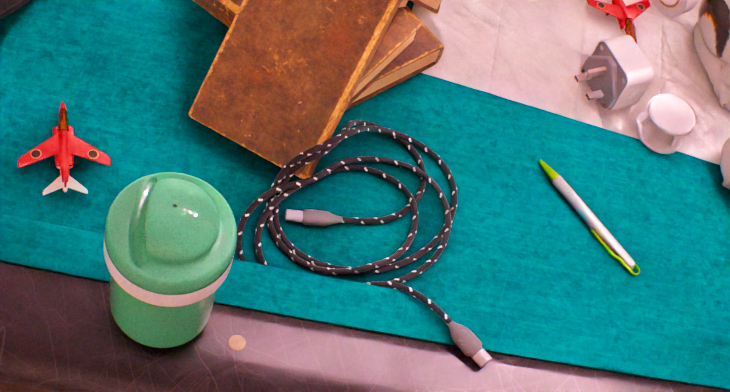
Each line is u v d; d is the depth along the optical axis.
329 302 0.867
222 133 0.954
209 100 0.952
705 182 1.075
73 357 0.799
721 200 1.067
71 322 0.810
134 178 0.935
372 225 0.963
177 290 0.714
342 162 0.979
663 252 1.017
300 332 0.848
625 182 1.051
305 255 0.925
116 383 0.803
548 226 1.003
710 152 1.097
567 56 1.122
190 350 0.820
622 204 1.036
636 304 0.979
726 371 0.913
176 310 0.749
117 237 0.715
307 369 0.833
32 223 0.847
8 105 0.946
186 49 1.021
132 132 0.959
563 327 0.902
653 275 1.000
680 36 1.178
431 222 0.978
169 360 0.813
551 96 1.088
